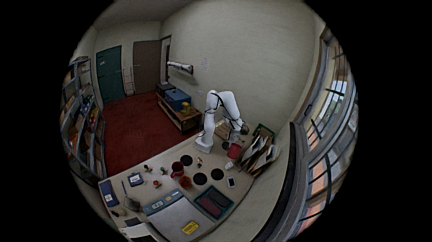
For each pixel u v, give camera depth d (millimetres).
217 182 545
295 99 708
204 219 277
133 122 1813
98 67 1178
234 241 86
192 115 1767
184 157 663
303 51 429
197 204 376
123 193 272
